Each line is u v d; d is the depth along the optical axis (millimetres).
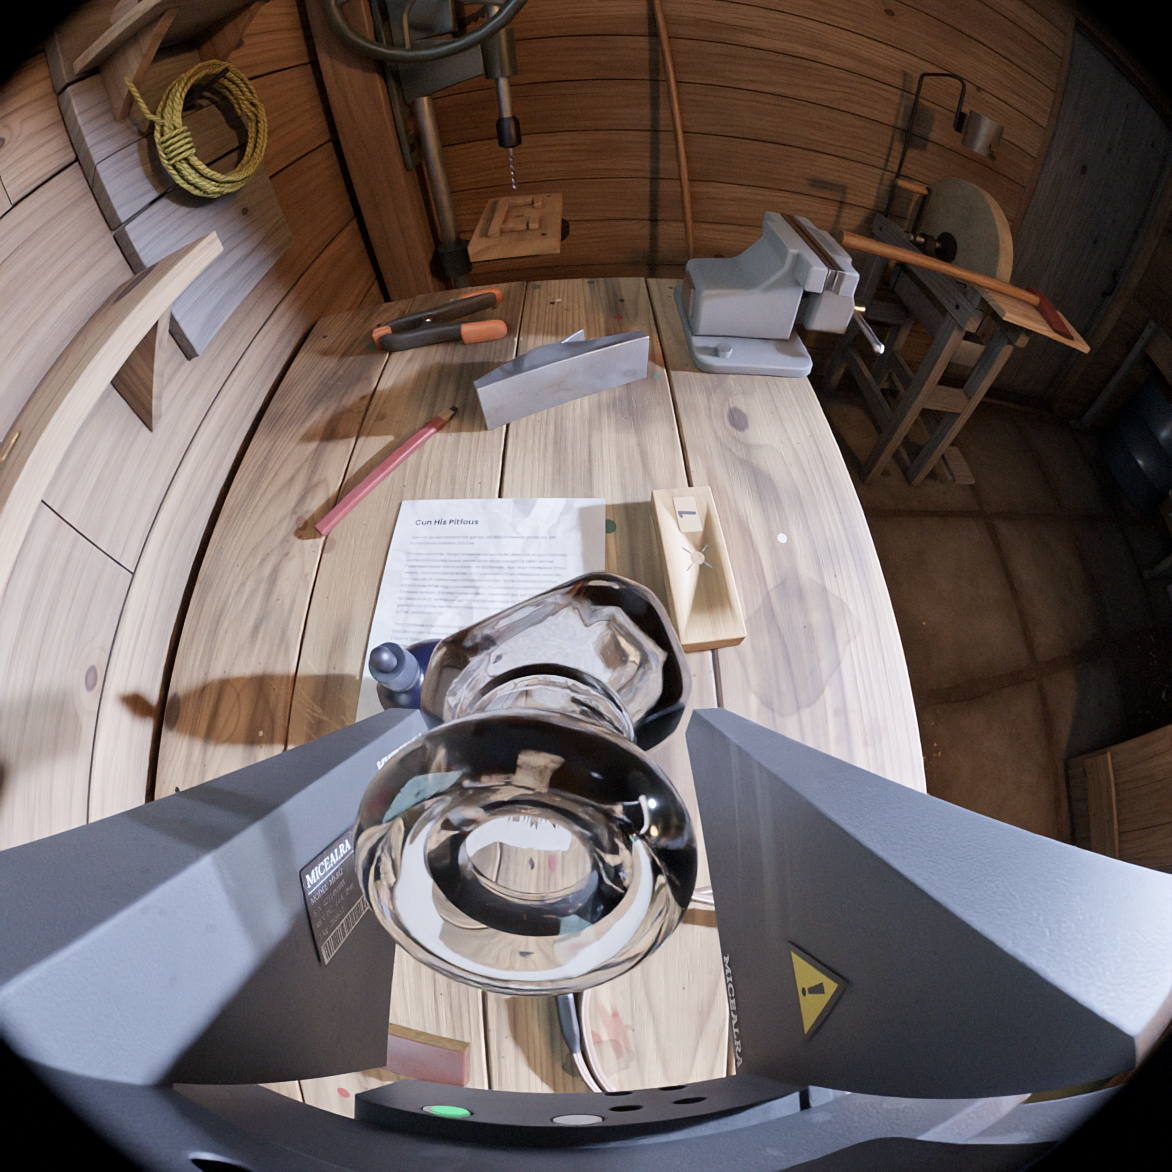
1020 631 1148
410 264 716
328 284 587
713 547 323
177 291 198
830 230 1142
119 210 173
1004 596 1212
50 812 148
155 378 253
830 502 360
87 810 189
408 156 545
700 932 221
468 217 1158
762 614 318
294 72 321
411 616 327
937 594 1237
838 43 569
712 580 311
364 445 412
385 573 344
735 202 1108
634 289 520
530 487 377
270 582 346
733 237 1219
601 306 502
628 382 430
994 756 973
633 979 208
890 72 598
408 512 370
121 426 261
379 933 56
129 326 165
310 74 355
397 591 337
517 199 732
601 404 419
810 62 651
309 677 307
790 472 376
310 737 285
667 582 319
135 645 282
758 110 825
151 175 189
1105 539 1287
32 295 128
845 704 283
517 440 402
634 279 533
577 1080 170
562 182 1074
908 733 268
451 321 504
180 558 349
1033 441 1560
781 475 374
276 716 292
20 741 139
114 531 263
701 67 730
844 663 296
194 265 206
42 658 177
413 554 351
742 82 754
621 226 1209
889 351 1434
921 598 1235
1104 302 1037
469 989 205
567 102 847
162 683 310
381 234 652
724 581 310
